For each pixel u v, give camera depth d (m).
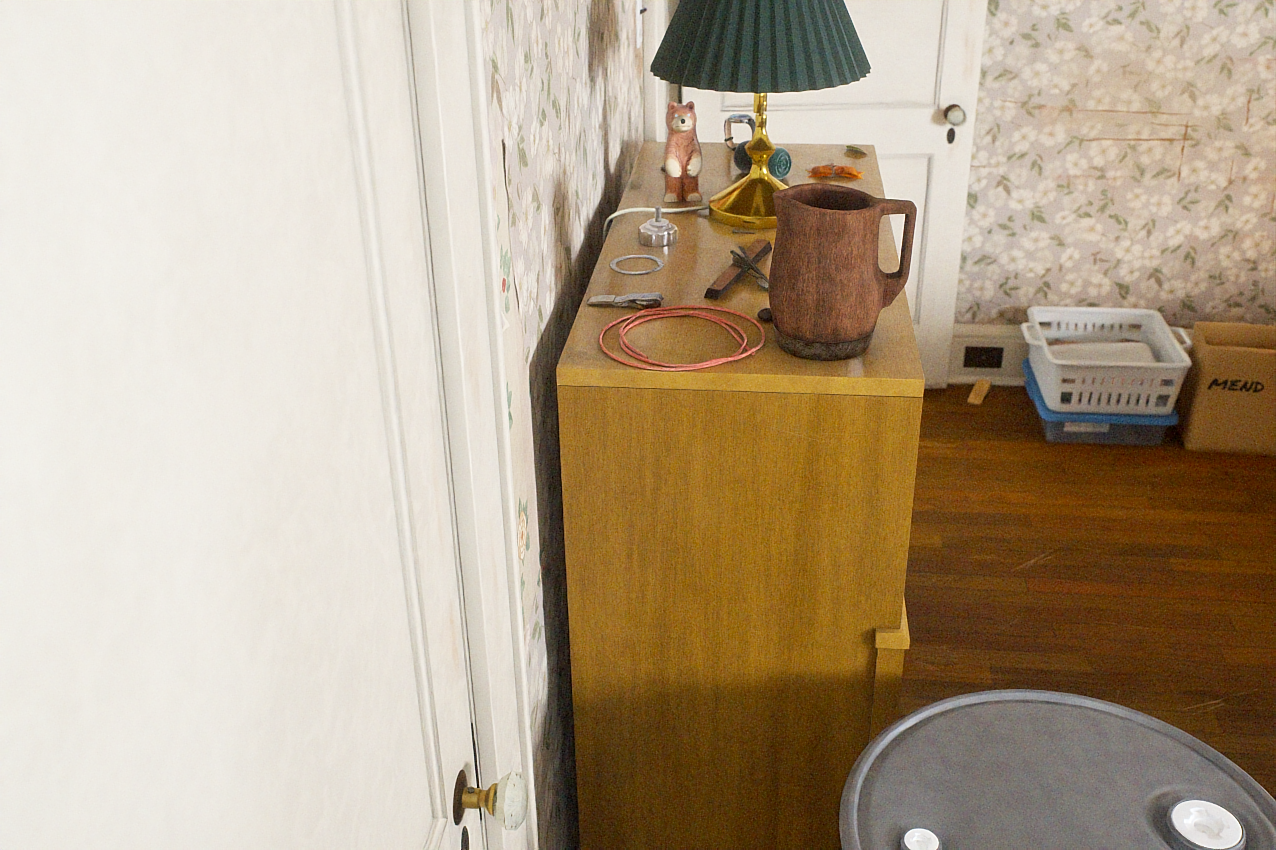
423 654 1.067
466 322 1.078
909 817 1.330
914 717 1.466
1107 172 3.612
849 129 3.494
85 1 0.529
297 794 0.805
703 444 1.463
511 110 1.320
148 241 0.589
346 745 0.898
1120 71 3.483
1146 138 3.558
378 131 0.887
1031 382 3.686
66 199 0.520
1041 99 3.538
